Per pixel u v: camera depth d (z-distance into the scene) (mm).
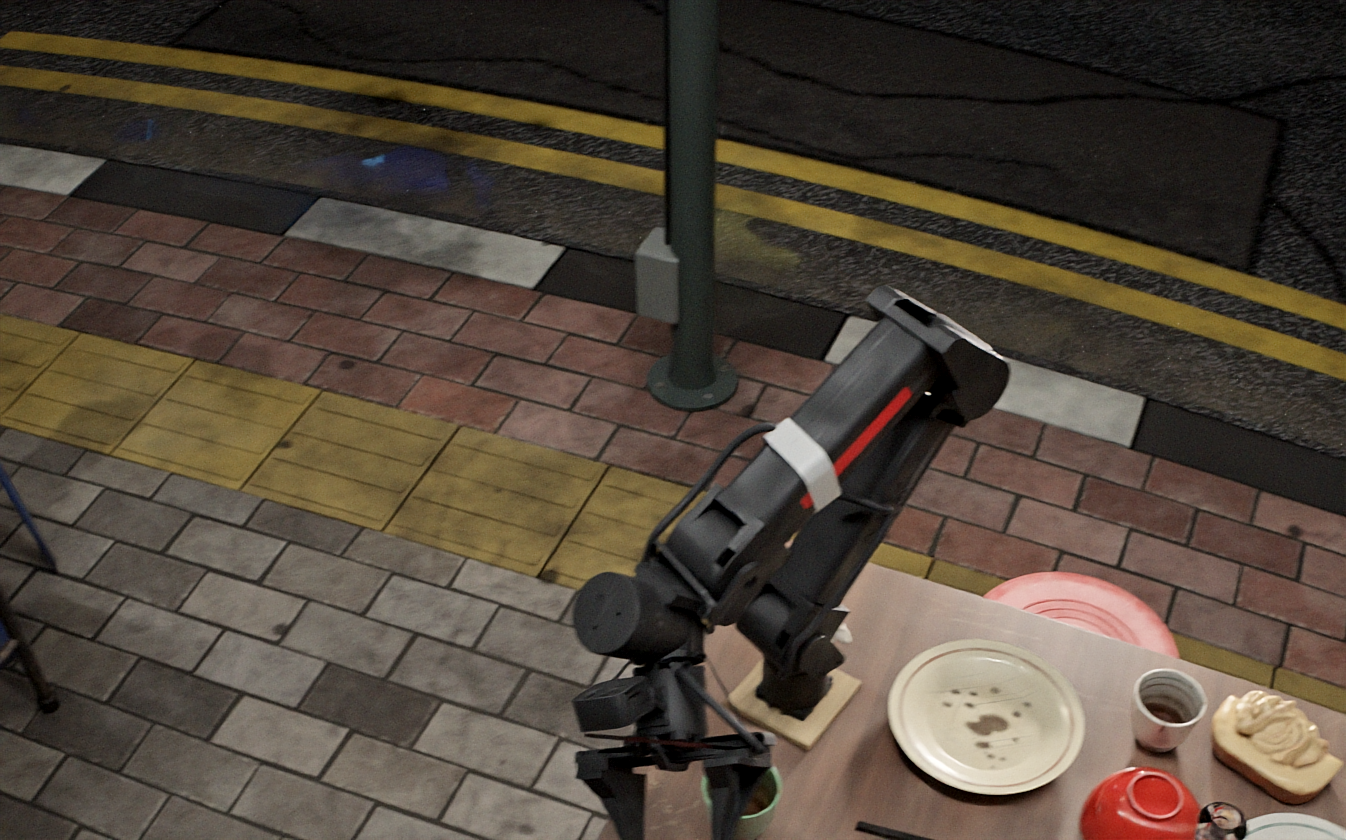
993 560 2573
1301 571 2586
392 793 2282
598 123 3343
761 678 1404
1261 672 2446
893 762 1388
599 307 2944
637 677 1146
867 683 1439
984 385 1194
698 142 2350
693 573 1172
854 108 3398
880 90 3452
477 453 2702
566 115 3364
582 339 2888
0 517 2611
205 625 2466
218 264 3035
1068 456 2726
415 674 2411
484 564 2545
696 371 2747
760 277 3001
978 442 2744
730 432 2738
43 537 2581
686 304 2622
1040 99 3458
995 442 2740
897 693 1409
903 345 1141
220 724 2352
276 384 2813
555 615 2483
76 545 2569
